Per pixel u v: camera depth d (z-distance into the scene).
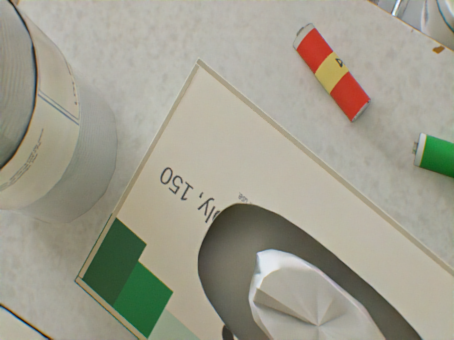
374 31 0.514
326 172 0.450
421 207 0.502
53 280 0.521
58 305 0.519
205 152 0.457
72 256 0.521
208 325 0.449
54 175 0.429
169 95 0.524
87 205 0.515
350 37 0.515
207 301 0.450
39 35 0.396
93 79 0.529
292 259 0.441
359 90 0.499
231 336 0.447
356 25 0.516
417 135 0.506
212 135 0.458
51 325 0.518
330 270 0.468
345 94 0.498
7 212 0.527
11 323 0.501
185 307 0.451
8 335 0.471
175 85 0.524
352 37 0.515
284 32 0.520
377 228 0.444
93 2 0.534
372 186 0.506
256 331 0.469
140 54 0.528
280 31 0.520
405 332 0.461
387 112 0.509
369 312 0.464
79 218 0.522
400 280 0.441
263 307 0.446
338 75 0.499
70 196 0.479
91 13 0.533
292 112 0.515
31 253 0.523
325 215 0.448
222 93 0.459
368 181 0.506
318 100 0.514
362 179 0.507
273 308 0.448
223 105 0.459
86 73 0.530
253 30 0.522
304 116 0.514
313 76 0.515
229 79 0.521
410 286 0.440
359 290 0.465
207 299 0.450
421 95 0.508
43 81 0.383
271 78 0.518
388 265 0.442
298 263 0.440
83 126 0.454
